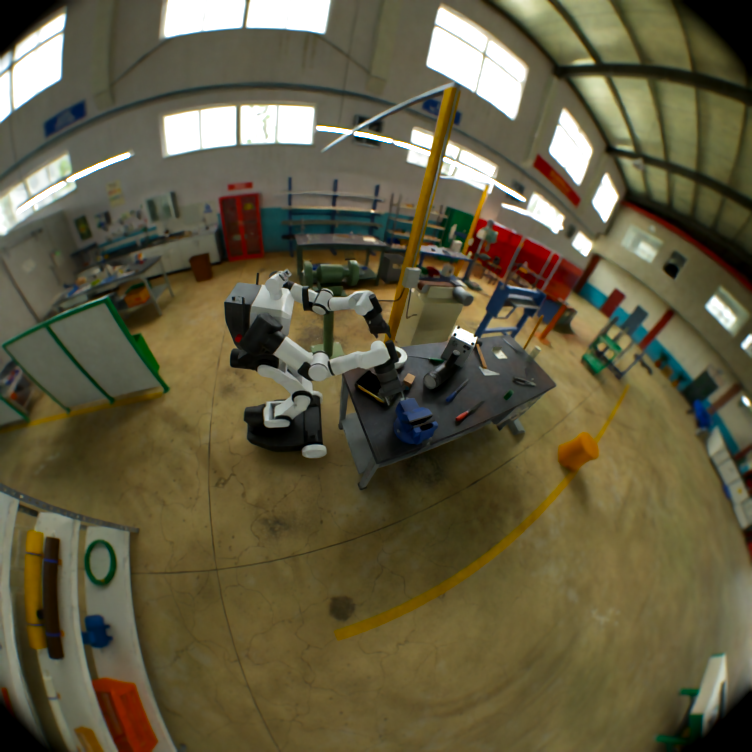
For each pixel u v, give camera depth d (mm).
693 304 3573
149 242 3045
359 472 1487
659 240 4714
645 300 6735
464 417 1119
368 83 2195
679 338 5089
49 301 1525
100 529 687
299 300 1052
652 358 6946
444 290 2176
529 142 3663
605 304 9463
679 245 3657
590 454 1548
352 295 994
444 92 629
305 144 3168
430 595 1048
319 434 1615
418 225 1332
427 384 1235
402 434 975
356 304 939
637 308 7397
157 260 2330
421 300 2117
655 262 5433
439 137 846
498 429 2117
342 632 834
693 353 4339
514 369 1506
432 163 991
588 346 4437
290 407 1450
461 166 2668
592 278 9805
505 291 2338
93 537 621
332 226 4848
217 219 3655
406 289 1768
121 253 2732
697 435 2838
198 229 3549
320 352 882
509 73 1907
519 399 1285
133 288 2437
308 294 1041
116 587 497
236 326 829
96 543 602
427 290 2133
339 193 3906
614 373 3787
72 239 1796
